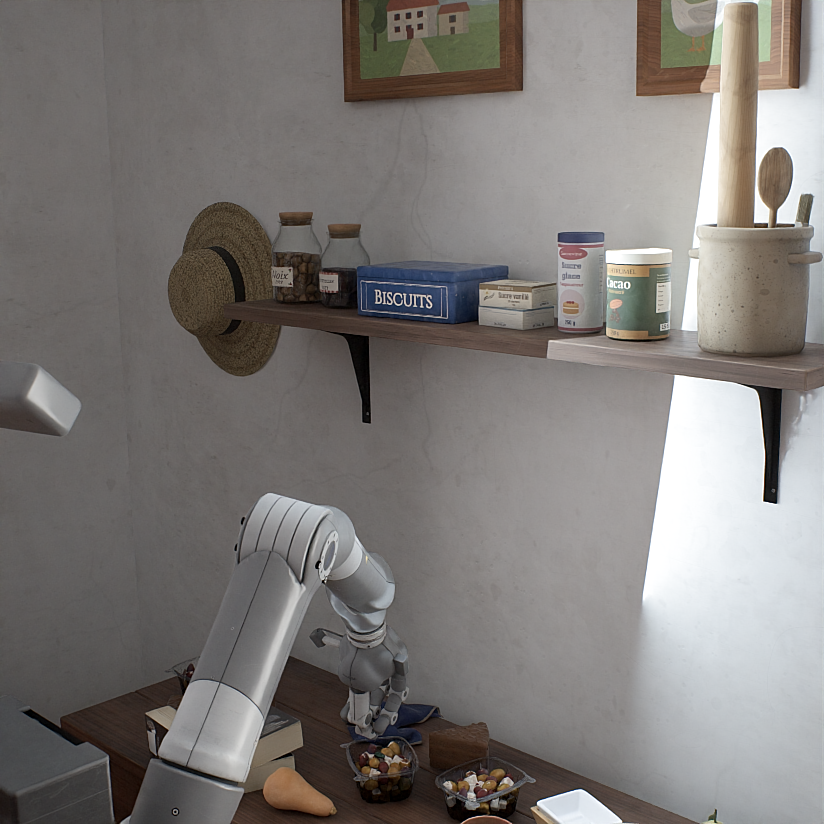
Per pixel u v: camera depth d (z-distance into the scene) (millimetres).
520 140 2062
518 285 1920
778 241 1589
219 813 1279
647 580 2017
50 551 2981
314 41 2382
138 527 3123
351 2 2269
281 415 2635
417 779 2071
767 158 1566
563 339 1812
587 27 1932
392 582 1822
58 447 2960
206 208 2685
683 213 1863
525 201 2075
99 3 2881
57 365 2930
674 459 1944
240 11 2526
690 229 1858
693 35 1787
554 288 1955
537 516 2166
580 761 2183
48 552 2977
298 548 1378
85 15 2859
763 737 1904
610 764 2134
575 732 2181
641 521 2008
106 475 3066
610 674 2103
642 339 1773
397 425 2384
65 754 1114
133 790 2245
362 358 2410
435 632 2399
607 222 1964
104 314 3003
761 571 1862
